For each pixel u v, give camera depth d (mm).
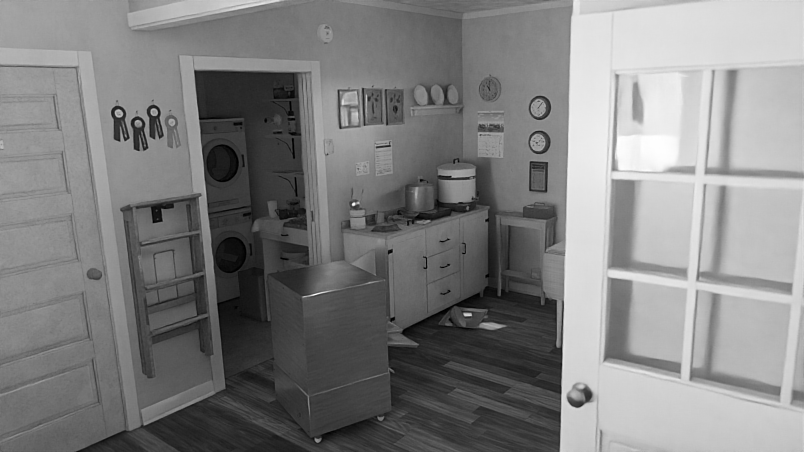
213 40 3625
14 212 2899
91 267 3211
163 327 3451
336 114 4483
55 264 3073
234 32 3732
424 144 5361
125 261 3350
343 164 4597
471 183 5210
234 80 5680
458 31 5577
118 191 3277
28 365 3021
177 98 3485
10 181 2877
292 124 5151
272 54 3973
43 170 2983
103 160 3181
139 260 3281
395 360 4304
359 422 3487
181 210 3582
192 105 3547
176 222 3566
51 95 2972
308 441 3307
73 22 3009
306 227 4592
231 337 4820
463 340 4624
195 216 3543
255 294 5132
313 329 3124
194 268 3655
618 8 1645
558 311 4379
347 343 3248
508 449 3176
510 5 5171
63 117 3023
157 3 3037
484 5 5129
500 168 5630
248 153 5747
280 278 3388
